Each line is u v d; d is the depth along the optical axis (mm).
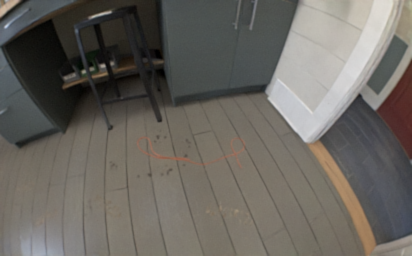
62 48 822
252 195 659
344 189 645
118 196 628
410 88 624
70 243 448
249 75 959
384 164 733
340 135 916
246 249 509
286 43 803
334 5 396
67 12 646
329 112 641
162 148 808
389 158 768
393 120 965
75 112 977
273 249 500
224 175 722
